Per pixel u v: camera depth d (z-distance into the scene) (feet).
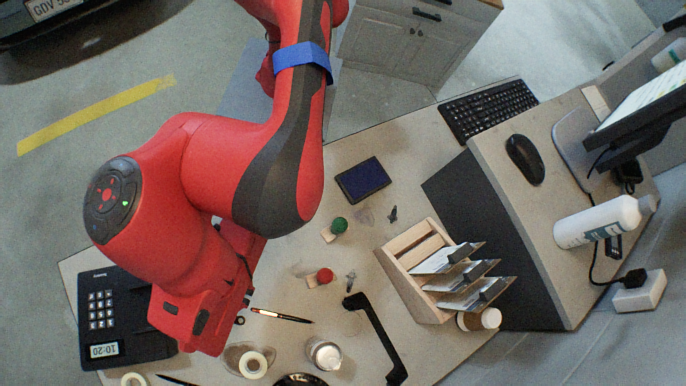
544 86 8.361
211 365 1.836
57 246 4.204
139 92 5.454
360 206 2.449
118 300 1.707
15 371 3.269
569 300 1.706
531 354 1.781
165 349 1.608
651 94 1.399
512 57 8.405
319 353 1.640
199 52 6.043
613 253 1.870
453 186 2.259
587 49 10.262
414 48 6.039
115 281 1.771
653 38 2.488
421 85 7.045
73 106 5.022
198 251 0.902
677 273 1.349
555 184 1.981
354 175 2.464
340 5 2.231
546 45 9.285
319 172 0.928
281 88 0.864
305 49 0.851
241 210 0.844
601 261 1.879
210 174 0.851
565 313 1.679
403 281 2.108
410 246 2.409
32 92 4.856
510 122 2.057
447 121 2.894
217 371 1.832
